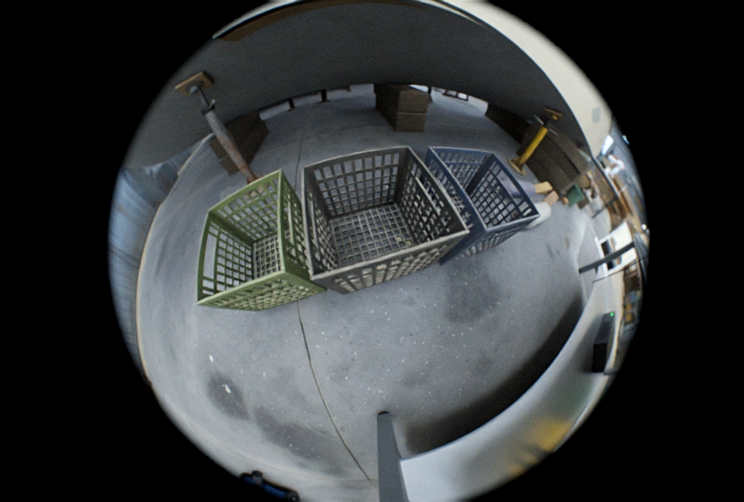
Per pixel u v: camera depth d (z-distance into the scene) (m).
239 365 0.375
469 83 0.589
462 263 0.593
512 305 0.514
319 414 0.336
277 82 0.435
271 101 0.661
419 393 0.391
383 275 0.415
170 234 0.621
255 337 0.443
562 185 0.683
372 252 0.605
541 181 0.919
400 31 0.174
